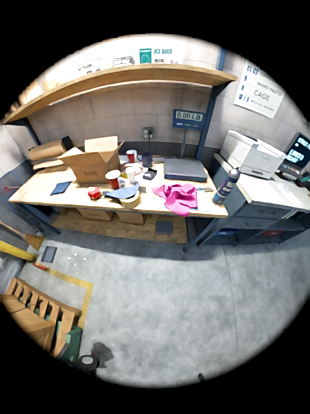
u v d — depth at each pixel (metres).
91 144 0.662
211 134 0.758
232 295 0.838
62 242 1.209
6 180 0.742
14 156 0.782
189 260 1.124
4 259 0.661
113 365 0.444
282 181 0.656
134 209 0.533
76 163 0.526
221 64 0.313
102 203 0.549
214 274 1.004
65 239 1.242
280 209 0.519
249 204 0.528
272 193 0.512
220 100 0.526
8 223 0.806
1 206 0.711
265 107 0.450
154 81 0.489
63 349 0.362
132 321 0.728
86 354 0.472
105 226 1.178
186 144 0.871
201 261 1.110
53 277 0.902
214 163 0.903
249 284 0.877
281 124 0.494
